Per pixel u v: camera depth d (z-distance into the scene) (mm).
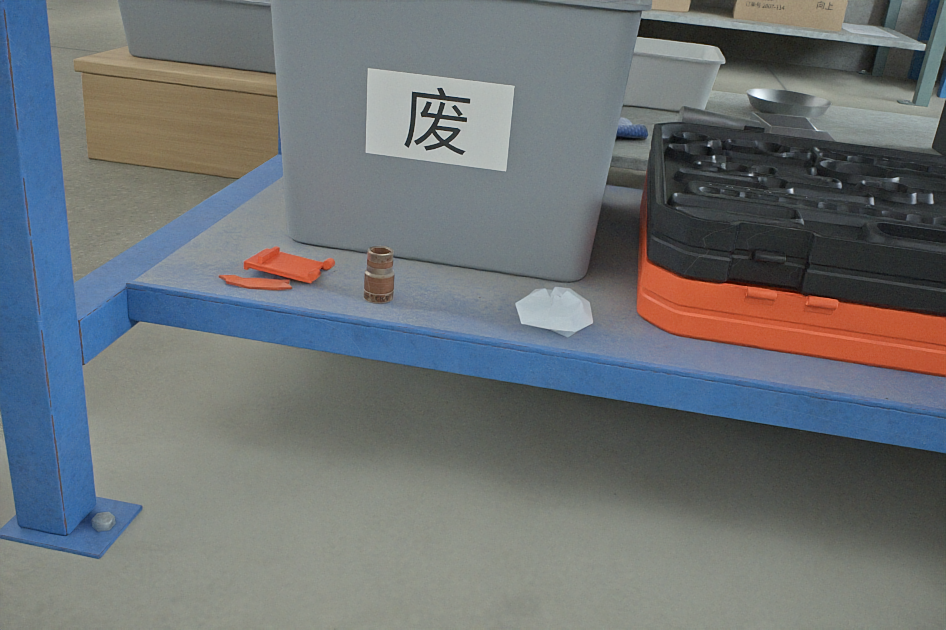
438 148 697
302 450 765
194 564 625
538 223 710
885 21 3188
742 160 818
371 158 711
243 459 745
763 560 684
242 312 651
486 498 726
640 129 1236
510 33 649
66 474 619
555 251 718
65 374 599
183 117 1418
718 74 2942
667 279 649
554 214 704
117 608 582
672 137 883
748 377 608
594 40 640
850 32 2891
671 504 740
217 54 1433
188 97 1403
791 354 647
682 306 647
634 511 727
